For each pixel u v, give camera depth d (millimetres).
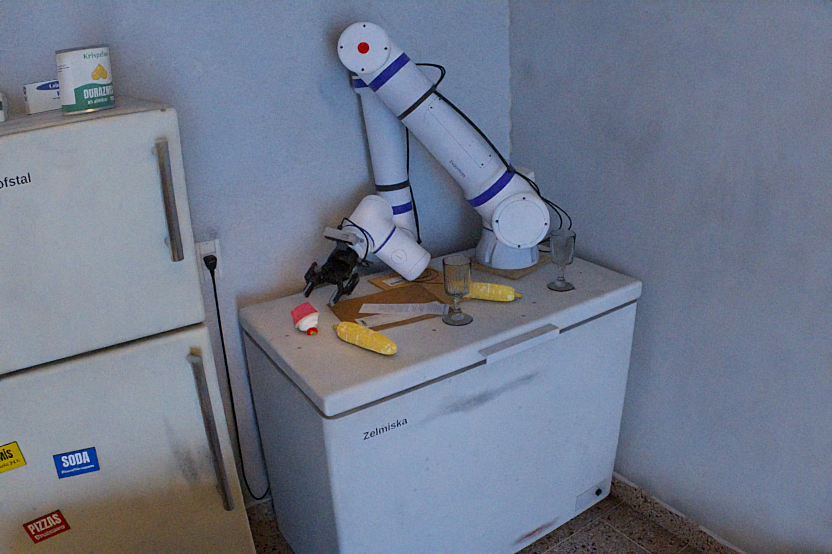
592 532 1941
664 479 1899
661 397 1854
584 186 1951
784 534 1519
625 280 1778
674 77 1567
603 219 1914
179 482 1132
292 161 1776
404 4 1823
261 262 1812
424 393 1409
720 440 1681
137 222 963
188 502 1155
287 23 1645
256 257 1799
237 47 1589
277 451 1695
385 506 1447
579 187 1971
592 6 1736
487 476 1628
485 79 2071
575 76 1868
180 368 1074
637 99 1692
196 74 1550
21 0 1248
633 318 1802
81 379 975
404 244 1721
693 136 1564
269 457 1797
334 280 1605
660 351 1825
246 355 1732
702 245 1619
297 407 1428
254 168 1718
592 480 1952
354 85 1719
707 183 1561
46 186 865
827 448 1376
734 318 1574
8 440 922
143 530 1113
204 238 1694
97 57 975
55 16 1306
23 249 868
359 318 1597
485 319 1574
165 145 898
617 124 1778
